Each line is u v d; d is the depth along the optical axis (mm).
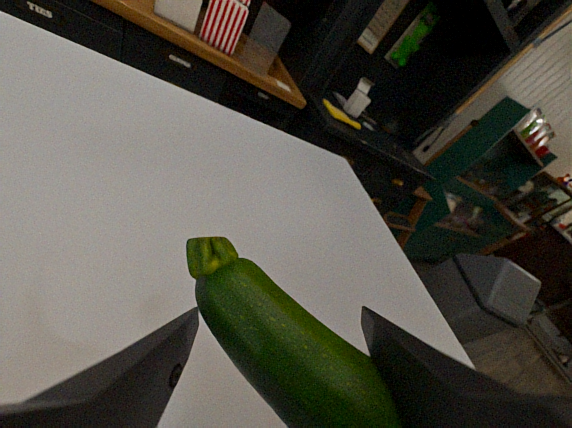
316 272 354
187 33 614
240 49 976
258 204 382
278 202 415
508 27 982
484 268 1394
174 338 91
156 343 82
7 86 274
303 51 898
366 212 586
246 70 689
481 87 1157
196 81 687
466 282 1437
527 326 3248
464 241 2474
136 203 268
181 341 96
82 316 183
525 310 1376
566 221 4735
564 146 2416
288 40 1014
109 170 276
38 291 179
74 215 225
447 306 1472
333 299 338
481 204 2373
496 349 2375
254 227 344
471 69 1201
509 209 2921
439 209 1876
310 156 619
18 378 149
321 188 537
